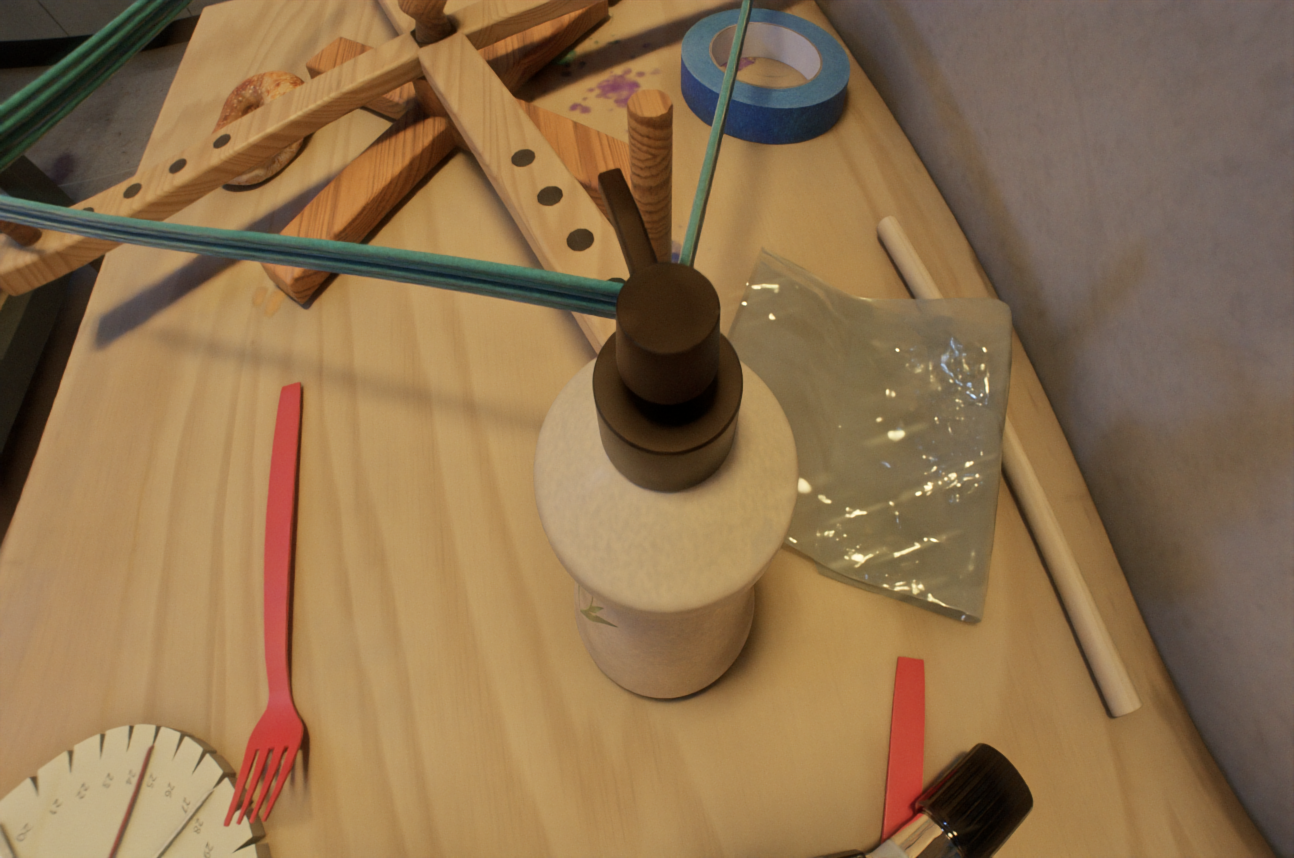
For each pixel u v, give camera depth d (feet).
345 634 0.847
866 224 1.153
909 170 1.223
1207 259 0.641
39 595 0.876
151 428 1.014
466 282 0.691
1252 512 0.635
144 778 0.723
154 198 0.971
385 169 1.159
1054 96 0.826
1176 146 0.653
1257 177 0.580
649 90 0.493
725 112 0.793
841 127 1.284
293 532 0.917
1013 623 0.818
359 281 1.135
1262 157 0.574
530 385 1.017
